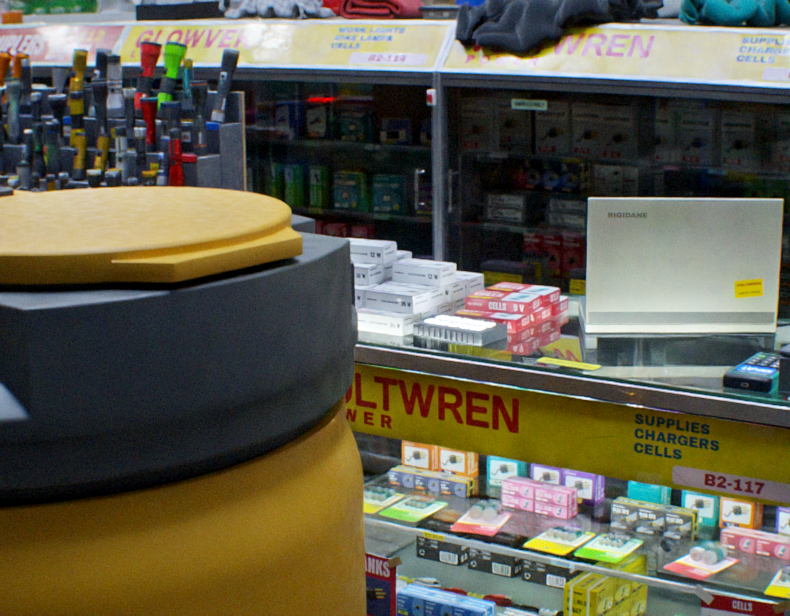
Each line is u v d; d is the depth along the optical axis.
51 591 1.670
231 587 1.783
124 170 3.453
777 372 2.383
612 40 4.114
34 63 5.264
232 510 1.794
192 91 3.391
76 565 1.682
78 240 1.721
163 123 3.448
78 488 1.692
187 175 3.407
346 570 1.999
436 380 2.666
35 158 3.605
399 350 2.692
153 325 1.662
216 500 1.777
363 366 2.749
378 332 2.792
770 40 3.873
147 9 5.132
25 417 1.621
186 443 1.720
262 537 1.818
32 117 3.706
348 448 2.062
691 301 2.603
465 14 4.356
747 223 2.547
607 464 2.506
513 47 4.231
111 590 1.694
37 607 1.666
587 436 2.518
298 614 1.883
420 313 2.806
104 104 3.576
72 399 1.633
